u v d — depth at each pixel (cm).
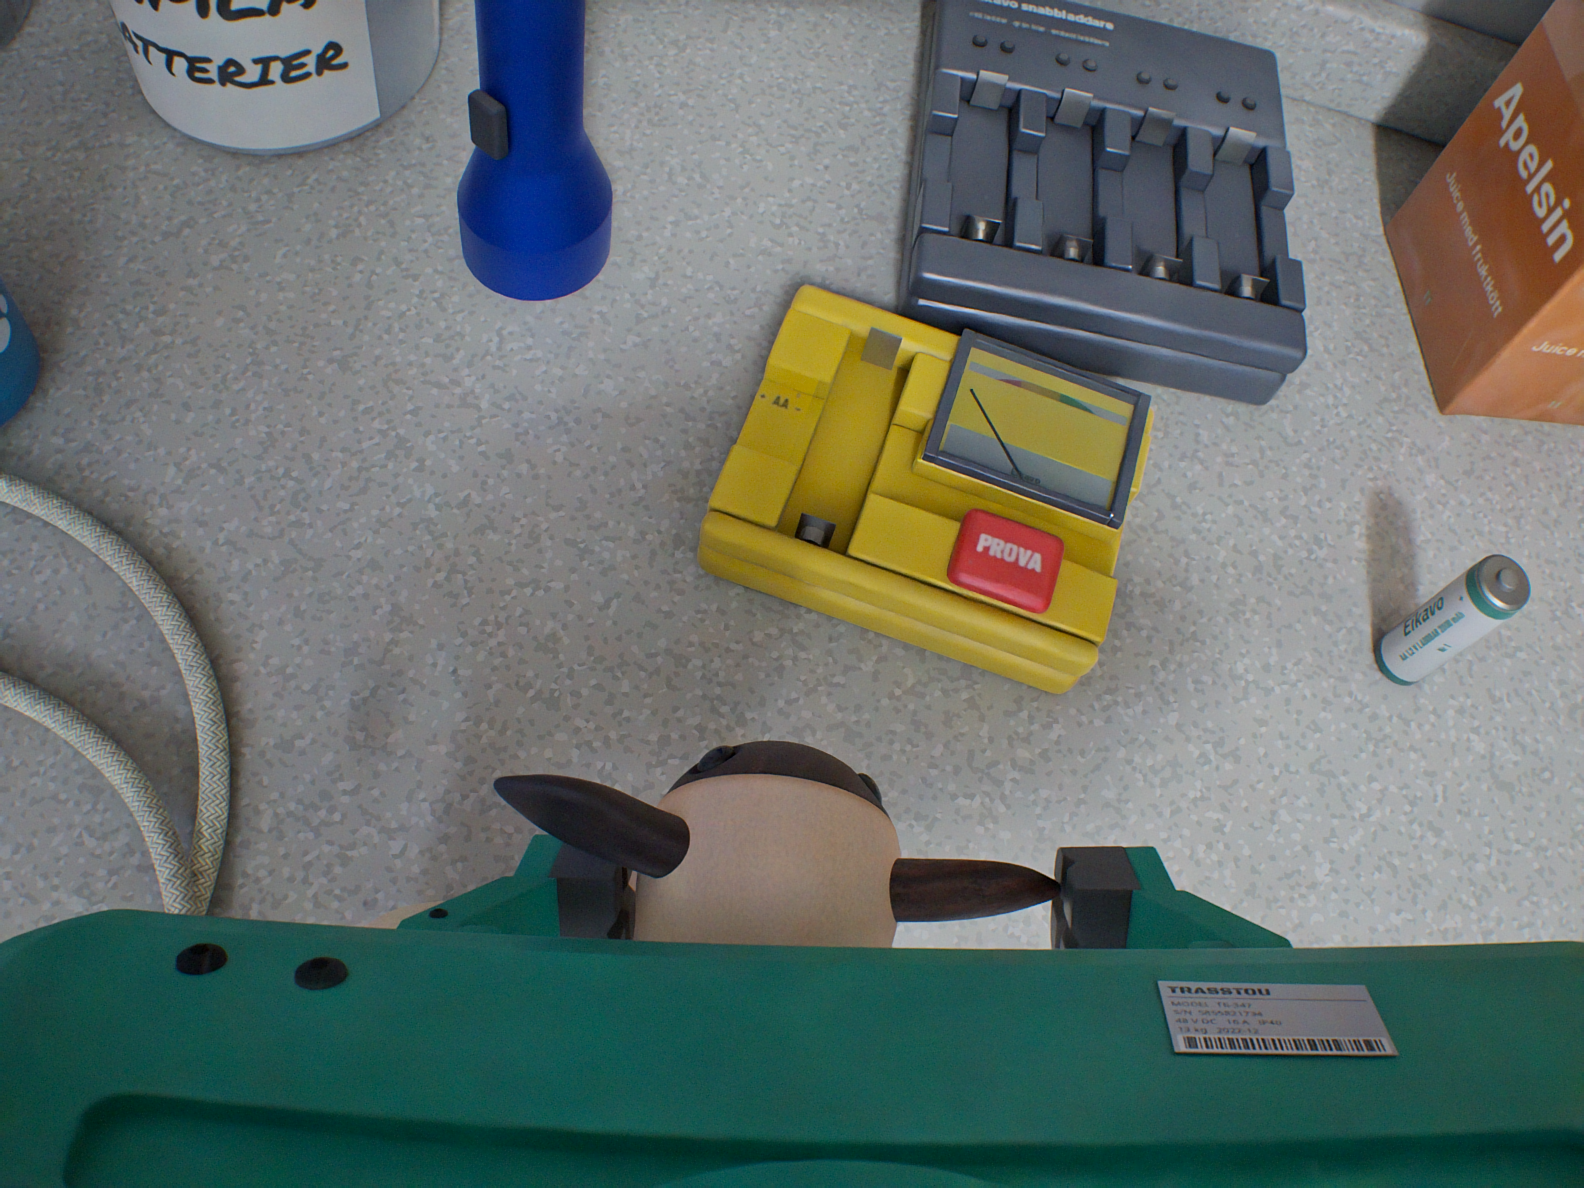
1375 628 33.7
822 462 31.9
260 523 30.8
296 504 31.1
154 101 34.2
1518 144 32.5
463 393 32.9
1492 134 33.7
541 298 34.1
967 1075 12.9
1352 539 34.7
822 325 32.1
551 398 33.1
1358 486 35.4
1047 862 30.1
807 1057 13.2
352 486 31.5
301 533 30.8
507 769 29.3
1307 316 37.6
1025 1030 13.7
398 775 28.9
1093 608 30.1
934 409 31.6
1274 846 30.9
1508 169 33.0
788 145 37.5
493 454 32.3
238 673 29.3
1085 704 31.7
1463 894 31.1
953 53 36.1
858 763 30.4
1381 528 35.0
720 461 33.0
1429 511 35.5
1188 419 35.5
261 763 28.6
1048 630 29.7
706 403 33.7
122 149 34.6
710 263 35.4
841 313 32.4
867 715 30.9
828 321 32.2
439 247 34.5
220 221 34.1
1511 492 36.2
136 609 29.5
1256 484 35.0
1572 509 36.3
